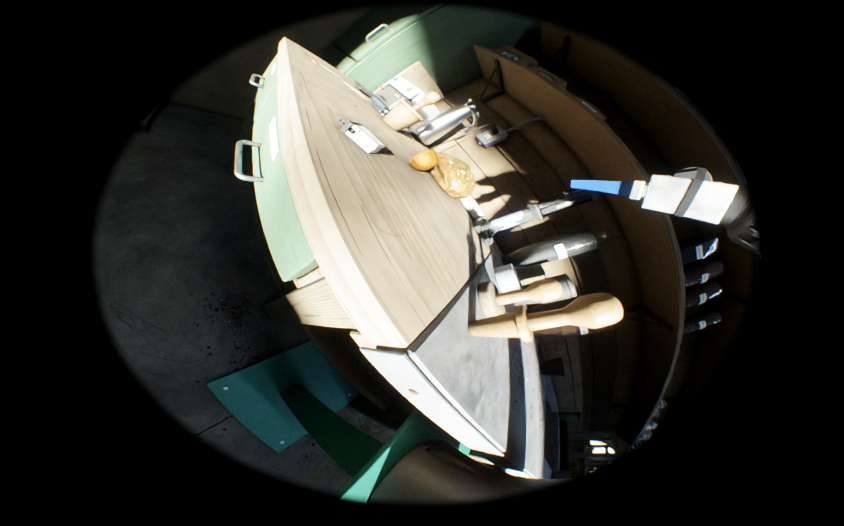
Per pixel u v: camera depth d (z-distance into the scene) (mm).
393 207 155
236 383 292
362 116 222
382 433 506
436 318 132
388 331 89
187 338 262
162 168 277
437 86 529
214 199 490
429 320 117
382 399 498
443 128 517
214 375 261
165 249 296
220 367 293
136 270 197
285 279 187
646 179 256
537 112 466
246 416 230
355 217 108
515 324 126
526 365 299
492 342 193
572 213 568
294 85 99
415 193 220
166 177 299
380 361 99
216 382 246
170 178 315
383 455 103
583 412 619
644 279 429
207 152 452
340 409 489
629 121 311
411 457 112
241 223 586
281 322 570
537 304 725
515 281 344
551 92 298
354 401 551
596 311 91
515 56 283
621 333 533
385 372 102
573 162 513
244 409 245
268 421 264
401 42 255
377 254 109
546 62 328
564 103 303
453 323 141
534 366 378
